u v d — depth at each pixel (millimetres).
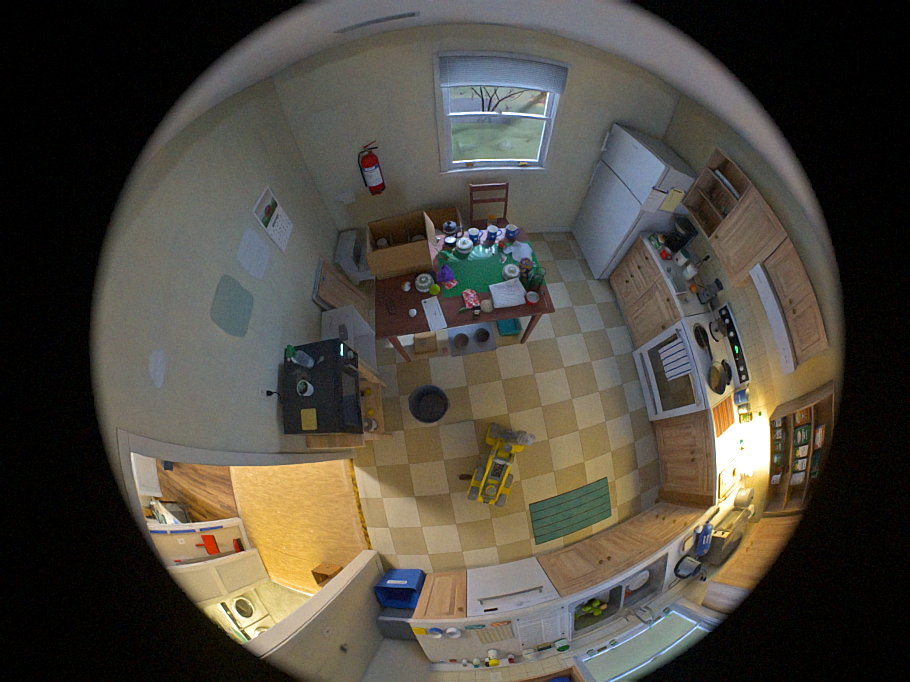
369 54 677
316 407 1081
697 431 1353
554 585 1039
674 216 1564
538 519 1778
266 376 1049
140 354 229
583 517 1755
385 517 1784
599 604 848
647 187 1355
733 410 1172
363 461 1968
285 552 1481
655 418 1912
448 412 2141
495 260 1785
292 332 1384
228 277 772
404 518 1789
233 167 614
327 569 1390
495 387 2218
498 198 2122
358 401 1337
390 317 1626
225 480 1696
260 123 669
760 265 681
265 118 690
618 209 1831
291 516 1683
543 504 1830
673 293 1561
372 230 1624
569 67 845
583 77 947
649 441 1983
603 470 1917
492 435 1961
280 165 1068
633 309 2203
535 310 1643
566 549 1533
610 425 2069
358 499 1829
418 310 1642
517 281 1658
